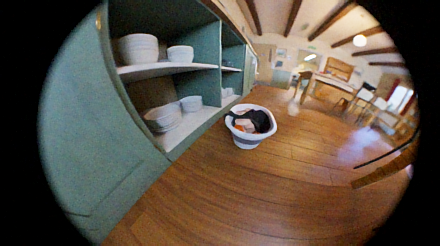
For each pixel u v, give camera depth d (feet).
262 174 1.178
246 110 1.959
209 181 1.093
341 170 0.925
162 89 2.010
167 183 0.967
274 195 0.873
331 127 2.367
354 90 2.083
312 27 2.550
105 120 0.302
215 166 1.310
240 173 1.210
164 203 0.708
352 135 1.875
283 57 7.471
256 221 0.602
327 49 4.120
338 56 3.856
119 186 0.378
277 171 1.198
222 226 0.564
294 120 2.679
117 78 0.315
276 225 0.520
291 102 4.690
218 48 1.224
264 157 1.458
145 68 0.495
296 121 2.625
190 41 1.229
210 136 1.931
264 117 1.779
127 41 0.298
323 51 4.558
